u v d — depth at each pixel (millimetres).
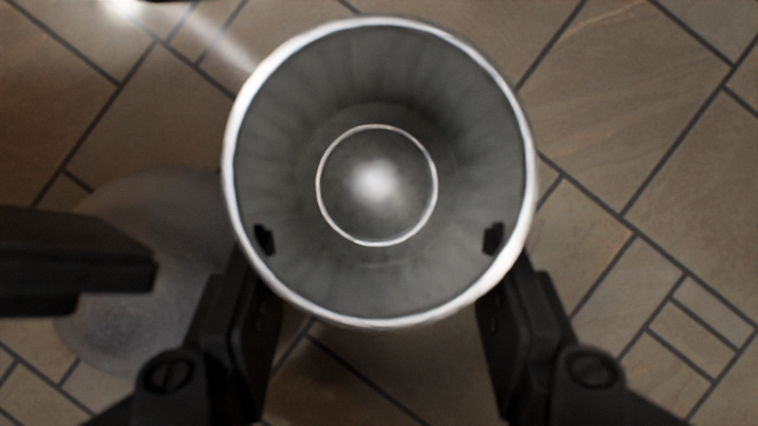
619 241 207
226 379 95
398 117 202
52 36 203
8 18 202
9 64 203
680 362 209
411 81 155
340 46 120
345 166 197
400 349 208
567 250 207
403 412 209
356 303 133
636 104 205
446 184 203
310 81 138
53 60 203
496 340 116
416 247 203
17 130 204
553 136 206
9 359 207
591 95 205
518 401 105
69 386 208
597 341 209
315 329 208
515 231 91
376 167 195
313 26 203
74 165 205
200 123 205
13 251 70
